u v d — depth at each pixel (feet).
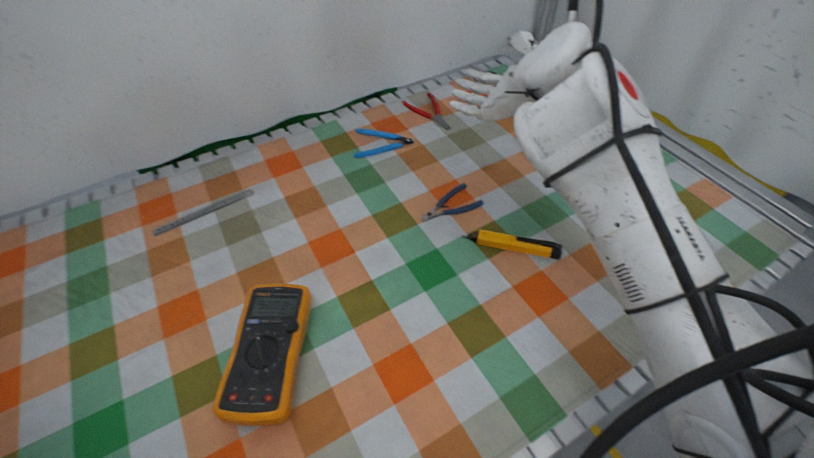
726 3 2.286
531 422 1.569
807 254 2.080
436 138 2.708
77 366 1.716
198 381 1.676
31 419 1.576
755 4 2.139
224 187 2.418
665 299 1.035
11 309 1.893
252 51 2.422
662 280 1.043
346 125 2.806
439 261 2.064
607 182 1.121
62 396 1.635
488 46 3.352
